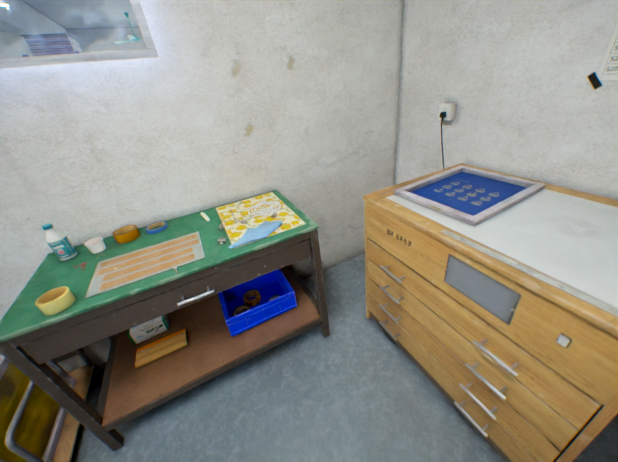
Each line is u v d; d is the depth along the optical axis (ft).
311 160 5.694
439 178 4.414
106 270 3.561
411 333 4.287
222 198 5.121
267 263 3.933
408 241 3.627
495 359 2.754
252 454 3.796
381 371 4.644
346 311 5.877
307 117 5.263
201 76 4.176
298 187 5.813
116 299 3.087
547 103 3.748
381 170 6.750
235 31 4.147
